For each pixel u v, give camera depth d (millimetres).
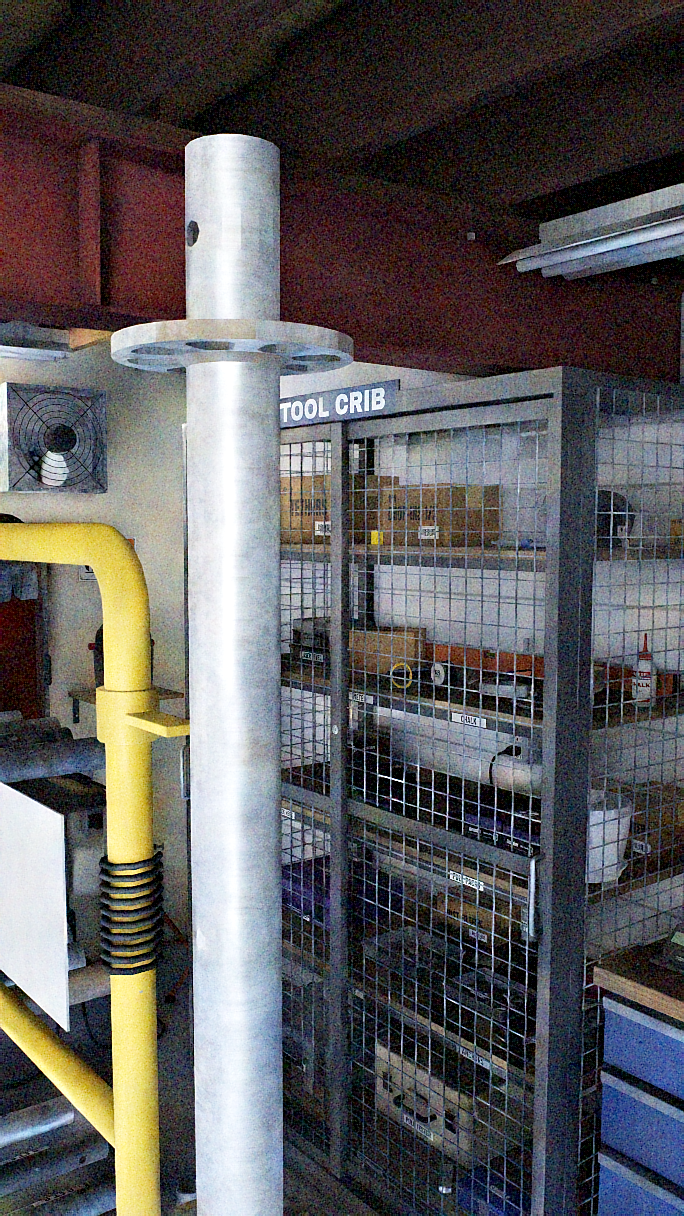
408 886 3538
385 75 1702
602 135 1855
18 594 1521
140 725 573
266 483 525
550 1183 2160
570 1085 2176
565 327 2355
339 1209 2760
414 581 3462
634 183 2285
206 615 526
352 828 2680
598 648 2876
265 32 1871
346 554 2606
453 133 2149
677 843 2494
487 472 3175
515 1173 2691
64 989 703
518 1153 2779
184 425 3164
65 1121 1774
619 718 2262
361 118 1756
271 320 521
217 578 522
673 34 1729
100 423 4104
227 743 528
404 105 1670
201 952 545
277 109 1946
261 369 518
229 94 2145
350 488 3011
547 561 2113
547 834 2097
